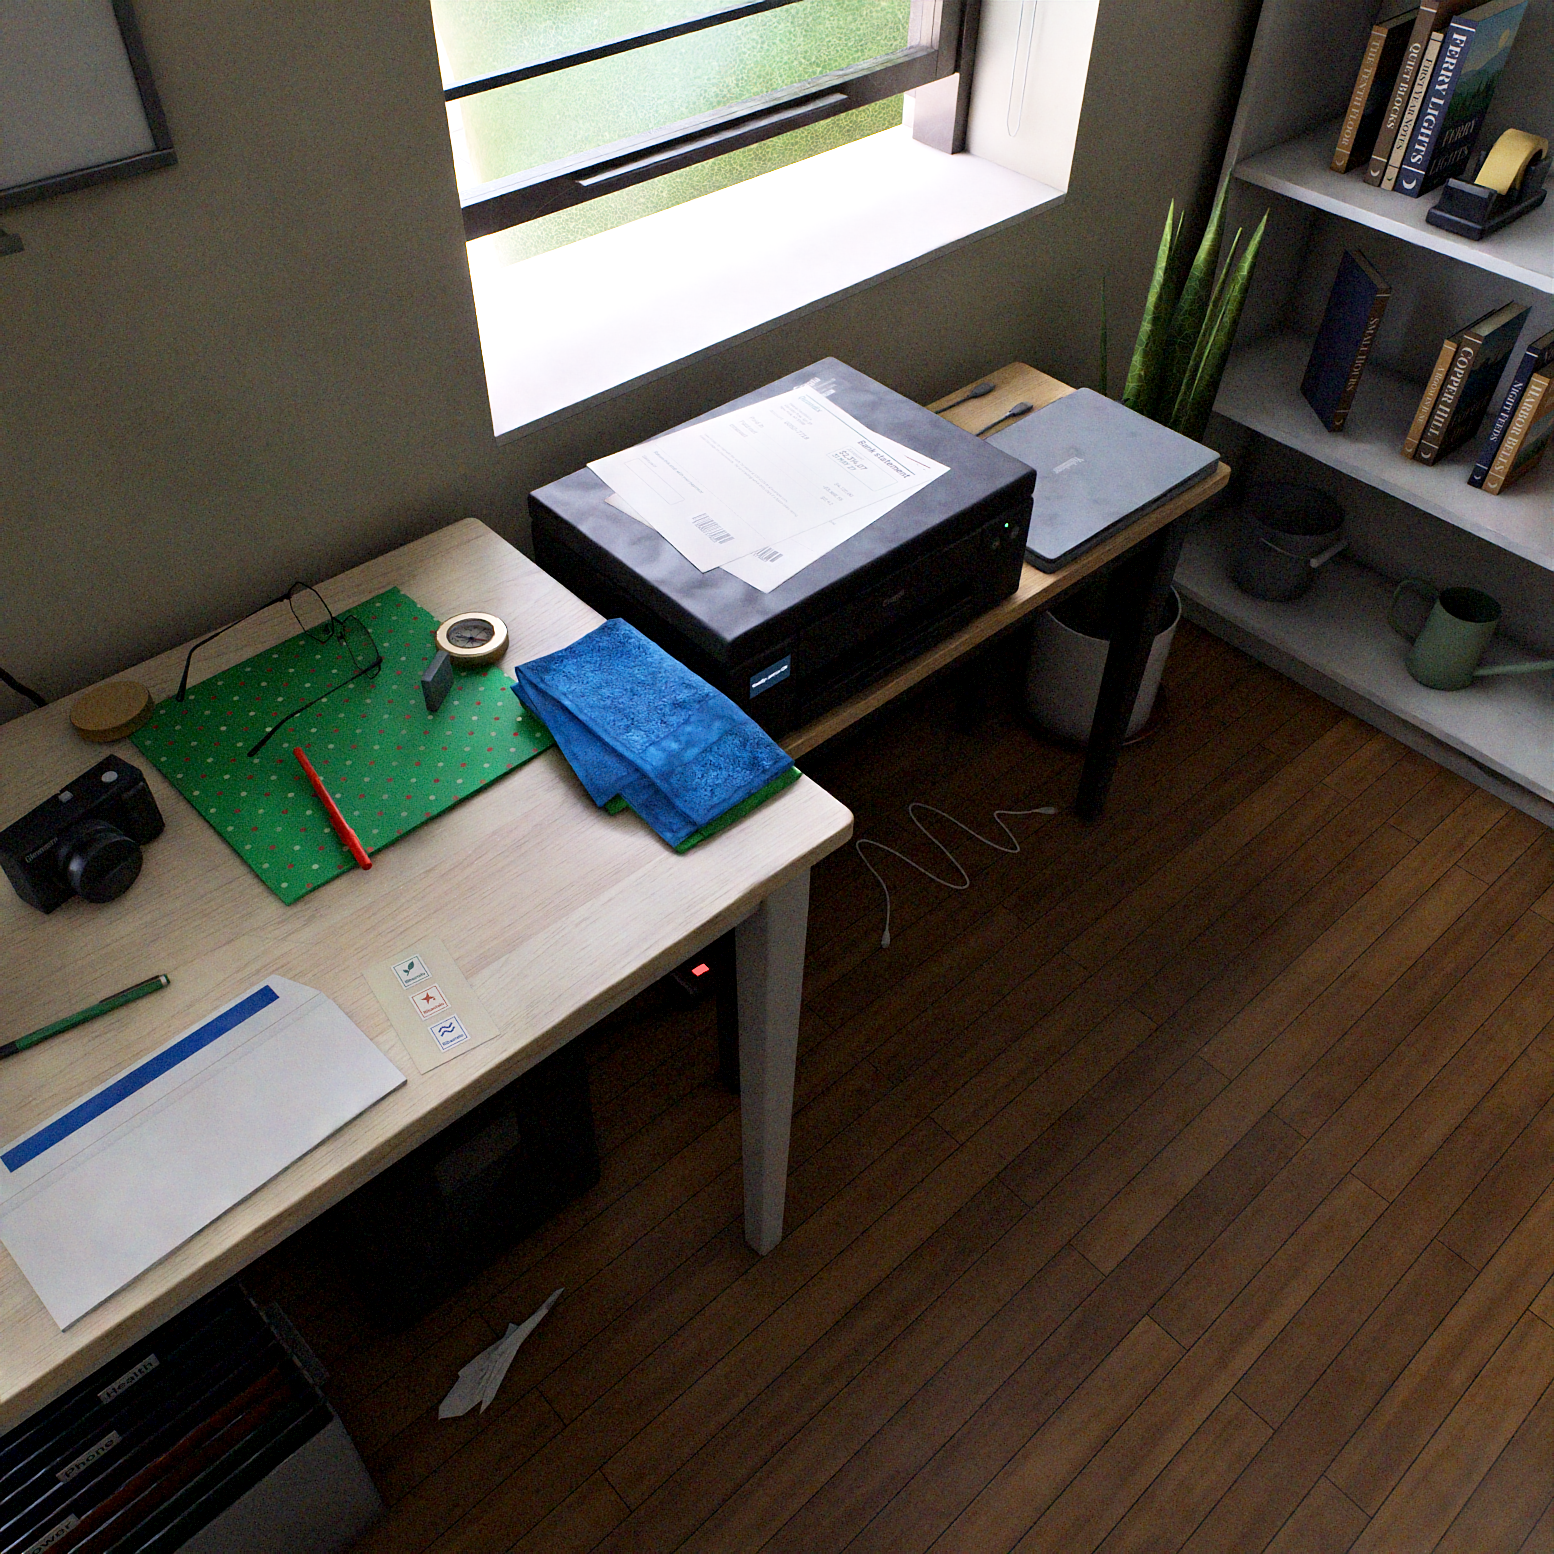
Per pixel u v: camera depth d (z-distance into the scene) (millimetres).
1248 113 1958
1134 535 1635
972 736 2282
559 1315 1602
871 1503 1469
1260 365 2295
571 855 1107
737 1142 1758
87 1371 908
